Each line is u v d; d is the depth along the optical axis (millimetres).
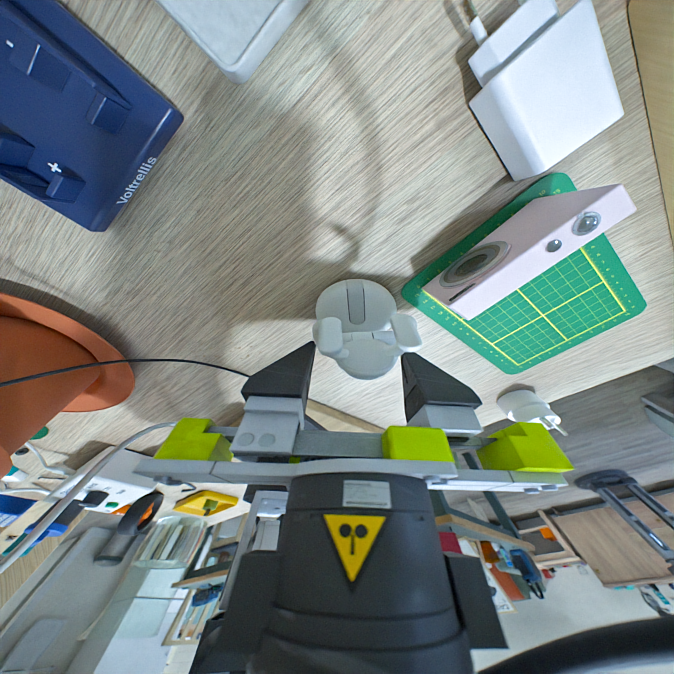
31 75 99
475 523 1160
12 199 145
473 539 1225
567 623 2526
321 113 127
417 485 83
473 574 71
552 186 148
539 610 2693
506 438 102
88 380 213
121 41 109
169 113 116
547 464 92
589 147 140
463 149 138
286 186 146
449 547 1081
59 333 197
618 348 240
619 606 2420
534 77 104
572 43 98
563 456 95
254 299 192
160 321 202
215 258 171
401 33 111
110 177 130
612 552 2448
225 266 175
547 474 96
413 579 61
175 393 257
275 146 134
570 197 124
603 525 2614
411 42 113
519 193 153
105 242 162
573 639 56
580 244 120
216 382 249
